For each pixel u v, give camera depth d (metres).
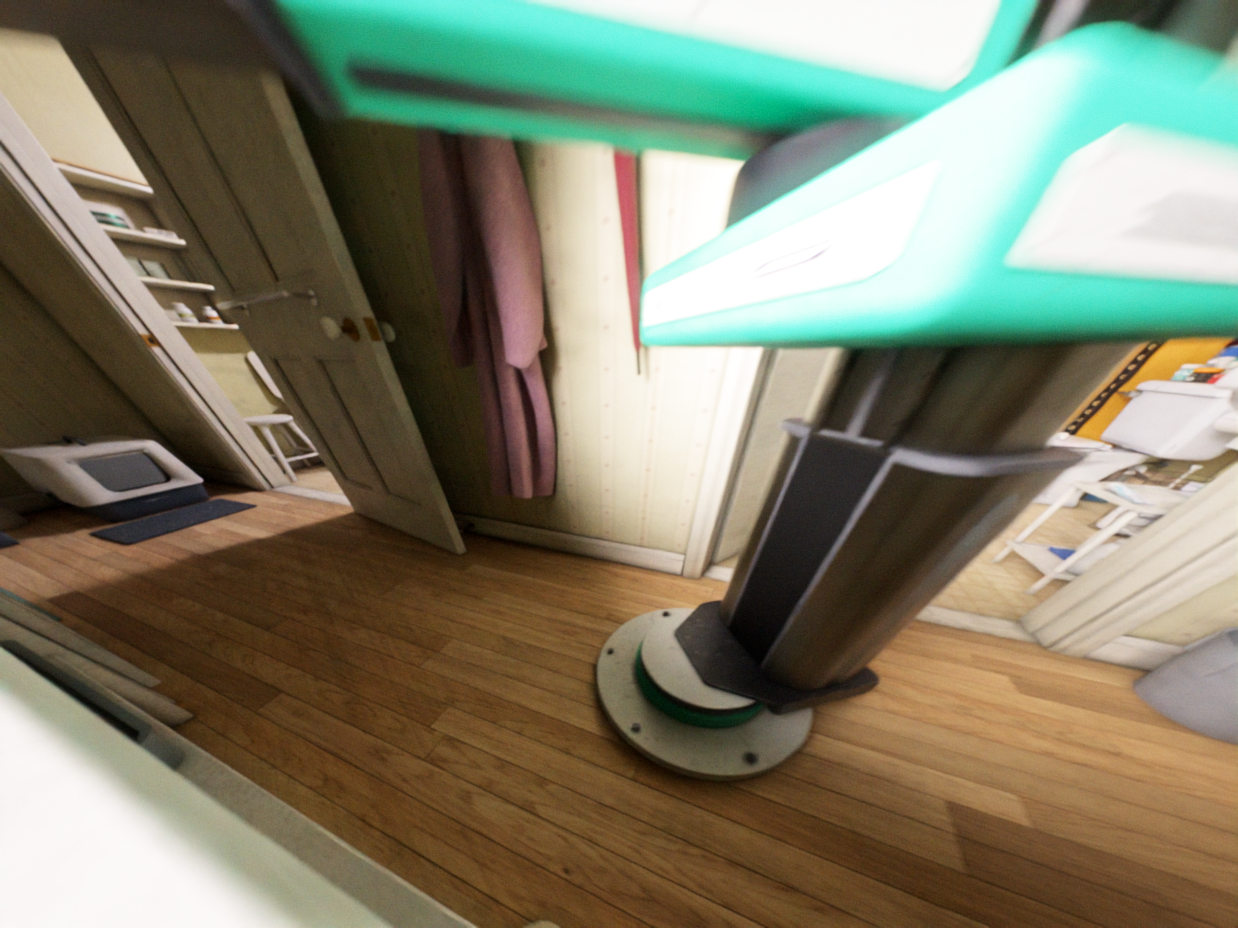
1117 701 0.770
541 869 0.516
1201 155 0.113
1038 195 0.110
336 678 0.821
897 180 0.129
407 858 0.527
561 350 0.859
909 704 0.763
